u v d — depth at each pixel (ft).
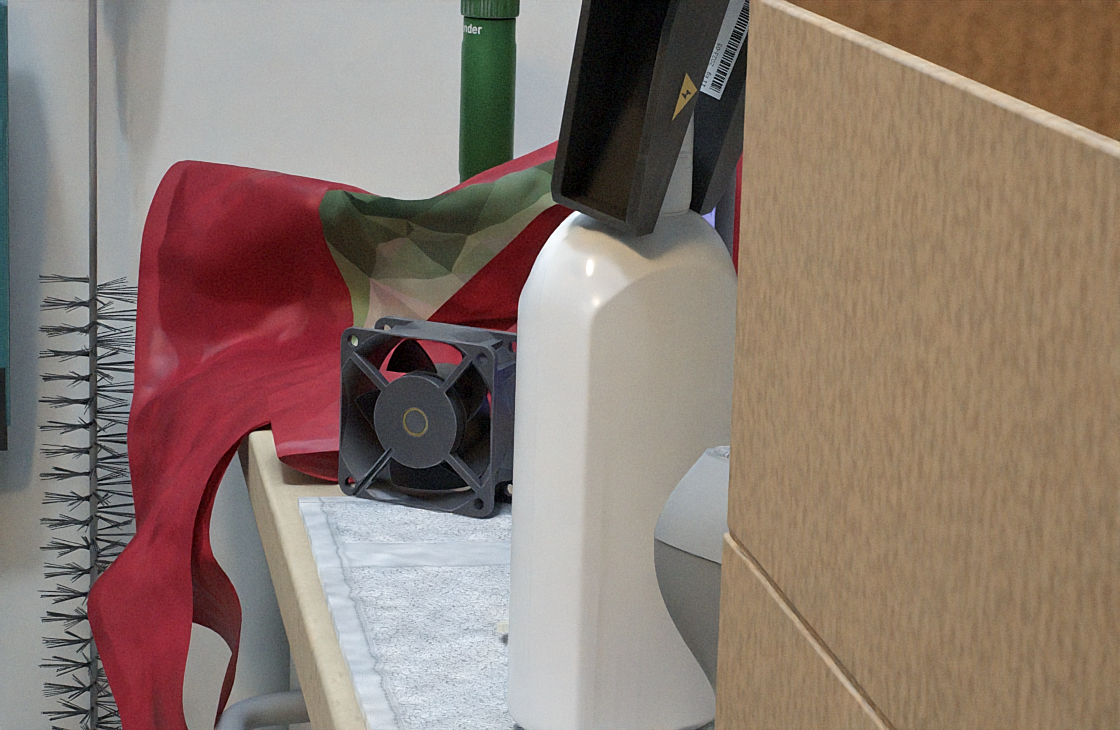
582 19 2.473
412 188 4.877
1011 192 1.122
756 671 1.521
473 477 3.420
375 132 4.848
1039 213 1.091
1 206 4.574
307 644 3.047
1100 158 1.028
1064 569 1.066
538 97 4.879
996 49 1.567
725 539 1.588
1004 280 1.130
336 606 3.079
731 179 3.391
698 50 2.513
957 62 1.565
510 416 3.429
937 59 1.563
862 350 1.324
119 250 4.822
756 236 1.516
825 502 1.387
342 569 3.209
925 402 1.231
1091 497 1.039
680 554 1.767
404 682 2.850
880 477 1.297
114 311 4.672
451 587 3.157
